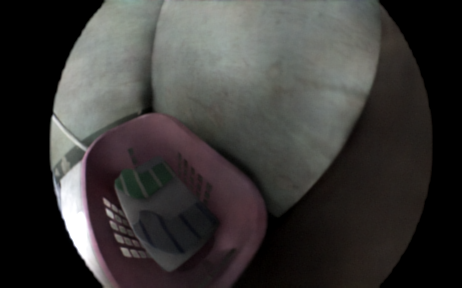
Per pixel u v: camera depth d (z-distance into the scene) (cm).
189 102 35.6
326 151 18.2
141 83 47.9
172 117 33.1
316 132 18.3
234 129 28.9
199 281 11.0
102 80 23.9
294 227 15.6
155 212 20.2
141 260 11.7
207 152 26.1
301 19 11.4
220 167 25.0
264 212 18.4
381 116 5.8
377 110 6.7
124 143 25.4
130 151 45.0
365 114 9.6
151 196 22.5
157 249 13.4
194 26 22.9
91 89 19.1
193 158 29.7
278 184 27.3
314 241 8.4
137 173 23.4
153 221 17.1
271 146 24.8
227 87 25.5
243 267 10.9
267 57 18.1
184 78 33.1
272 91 20.3
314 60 13.9
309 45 13.2
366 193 5.3
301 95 17.6
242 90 23.7
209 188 46.3
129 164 28.5
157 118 32.4
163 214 20.7
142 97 53.0
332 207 9.5
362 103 11.5
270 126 23.2
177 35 27.7
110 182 19.9
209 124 33.6
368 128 8.3
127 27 19.2
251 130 26.2
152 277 9.4
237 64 21.8
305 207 17.0
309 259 6.8
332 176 13.7
